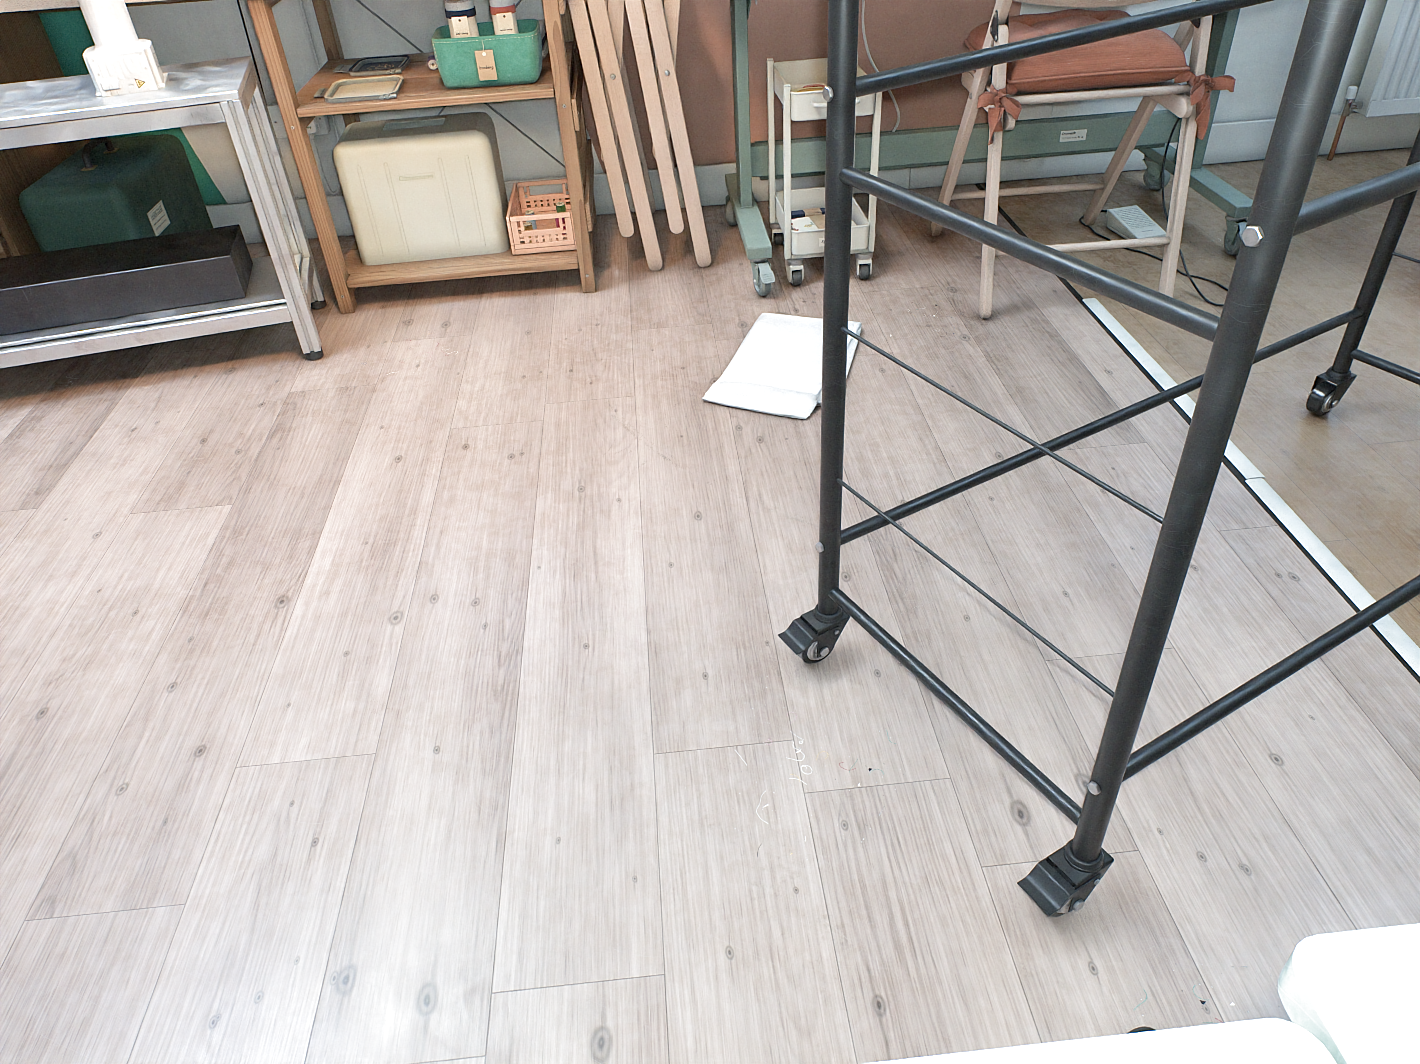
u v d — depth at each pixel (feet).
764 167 8.603
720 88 9.253
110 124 6.407
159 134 9.089
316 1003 3.615
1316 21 1.931
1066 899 3.551
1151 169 9.439
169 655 5.122
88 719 4.795
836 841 4.036
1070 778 4.218
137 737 4.686
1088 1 6.571
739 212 8.498
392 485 6.249
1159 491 5.774
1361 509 5.543
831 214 3.521
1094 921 3.704
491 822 4.199
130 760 4.577
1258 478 5.803
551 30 7.151
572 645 5.021
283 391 7.301
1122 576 5.210
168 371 7.654
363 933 3.825
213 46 8.695
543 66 7.973
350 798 4.338
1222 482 5.810
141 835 4.242
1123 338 7.233
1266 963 3.544
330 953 3.767
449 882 3.982
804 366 7.024
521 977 3.652
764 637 4.992
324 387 7.315
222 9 8.530
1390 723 4.357
